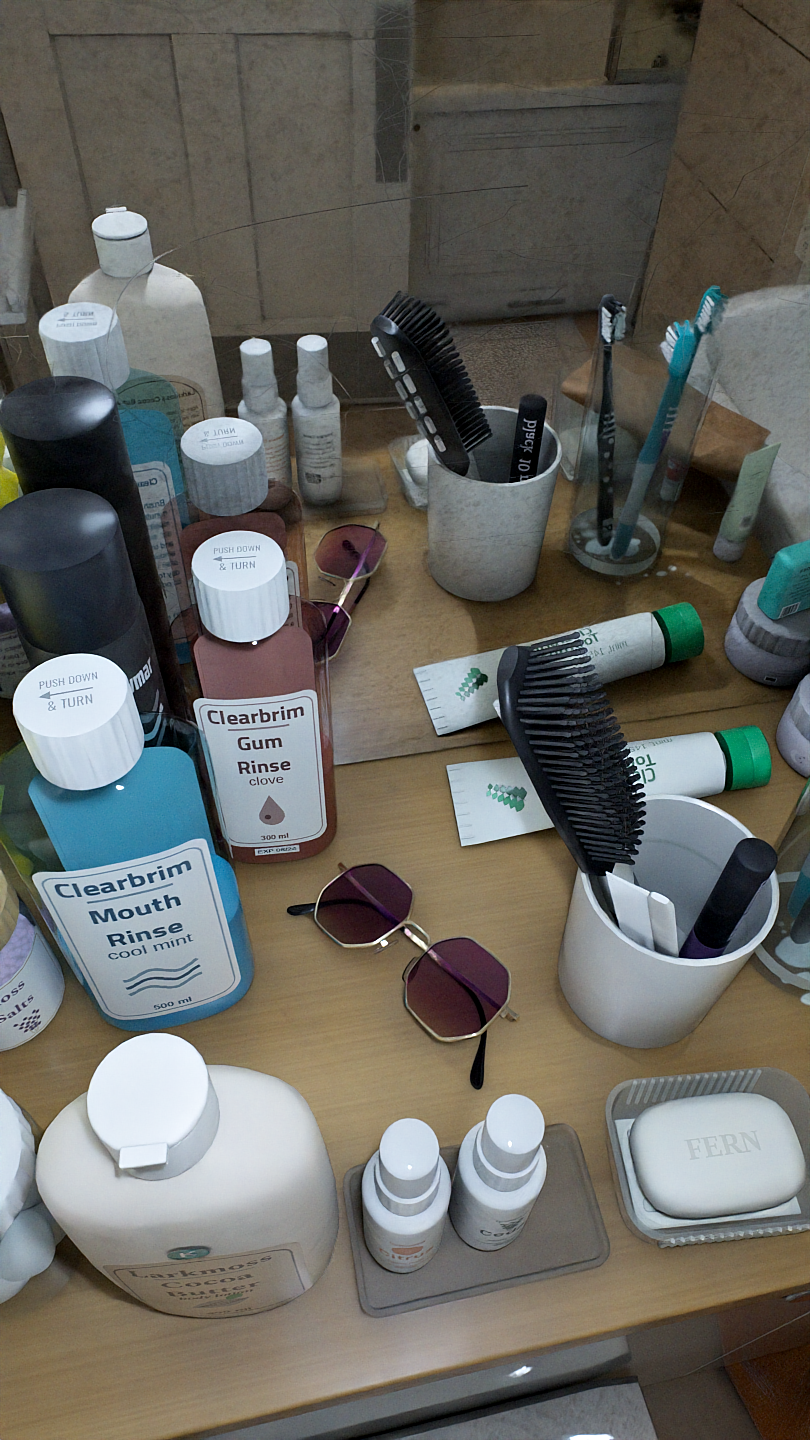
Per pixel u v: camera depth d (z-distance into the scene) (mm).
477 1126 385
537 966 520
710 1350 838
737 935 473
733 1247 437
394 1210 358
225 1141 281
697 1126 438
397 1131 339
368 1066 484
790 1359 1144
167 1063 265
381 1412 655
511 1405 789
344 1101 473
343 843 566
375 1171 355
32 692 330
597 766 379
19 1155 353
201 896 406
